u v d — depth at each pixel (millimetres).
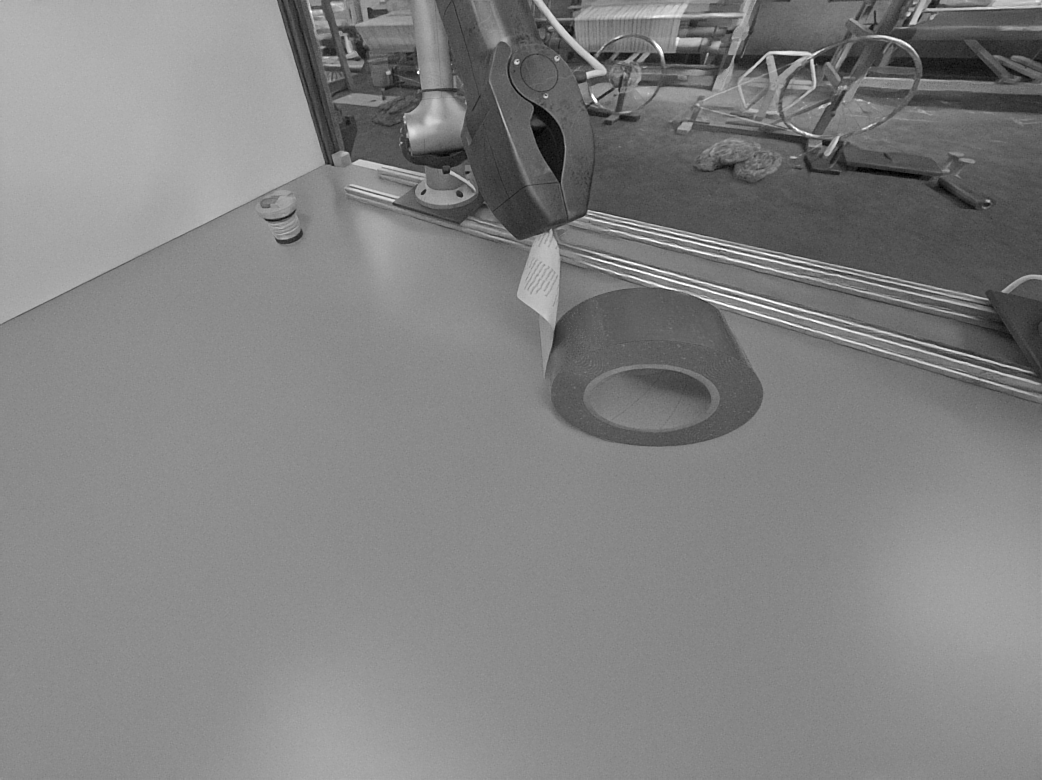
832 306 390
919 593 215
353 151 3255
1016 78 2701
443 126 508
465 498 272
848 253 1703
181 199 599
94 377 389
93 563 258
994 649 197
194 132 586
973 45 3199
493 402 332
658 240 491
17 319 474
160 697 205
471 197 573
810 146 2536
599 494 268
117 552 262
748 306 380
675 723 185
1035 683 187
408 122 506
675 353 219
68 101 460
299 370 376
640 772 175
